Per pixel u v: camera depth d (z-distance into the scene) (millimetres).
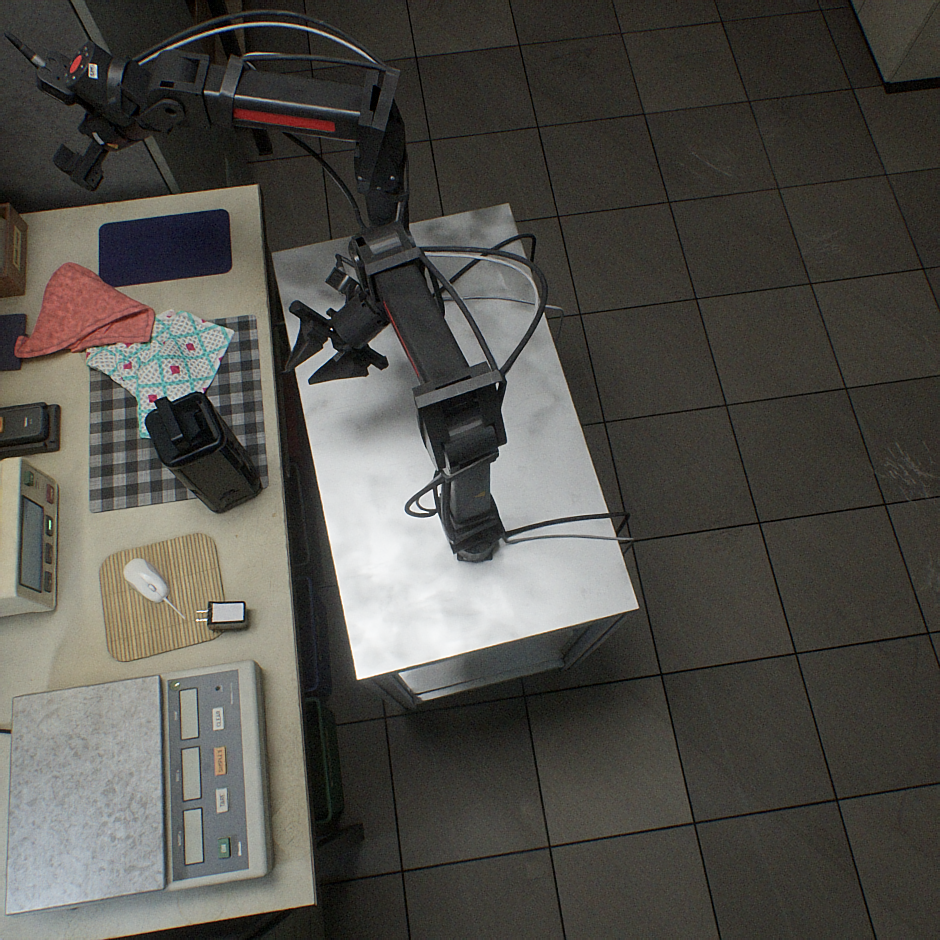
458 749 1928
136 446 1323
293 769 1161
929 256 2371
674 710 1955
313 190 2460
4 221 1429
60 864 1040
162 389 1332
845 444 2178
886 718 1946
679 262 2369
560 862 1847
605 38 2652
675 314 2312
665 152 2499
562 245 2390
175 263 1438
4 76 1239
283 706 1189
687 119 2541
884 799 1888
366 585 1240
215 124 1943
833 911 1812
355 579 1243
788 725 1942
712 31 2661
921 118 2538
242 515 1286
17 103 1288
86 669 1209
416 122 2542
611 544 1259
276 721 1183
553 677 1982
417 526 1270
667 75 2600
